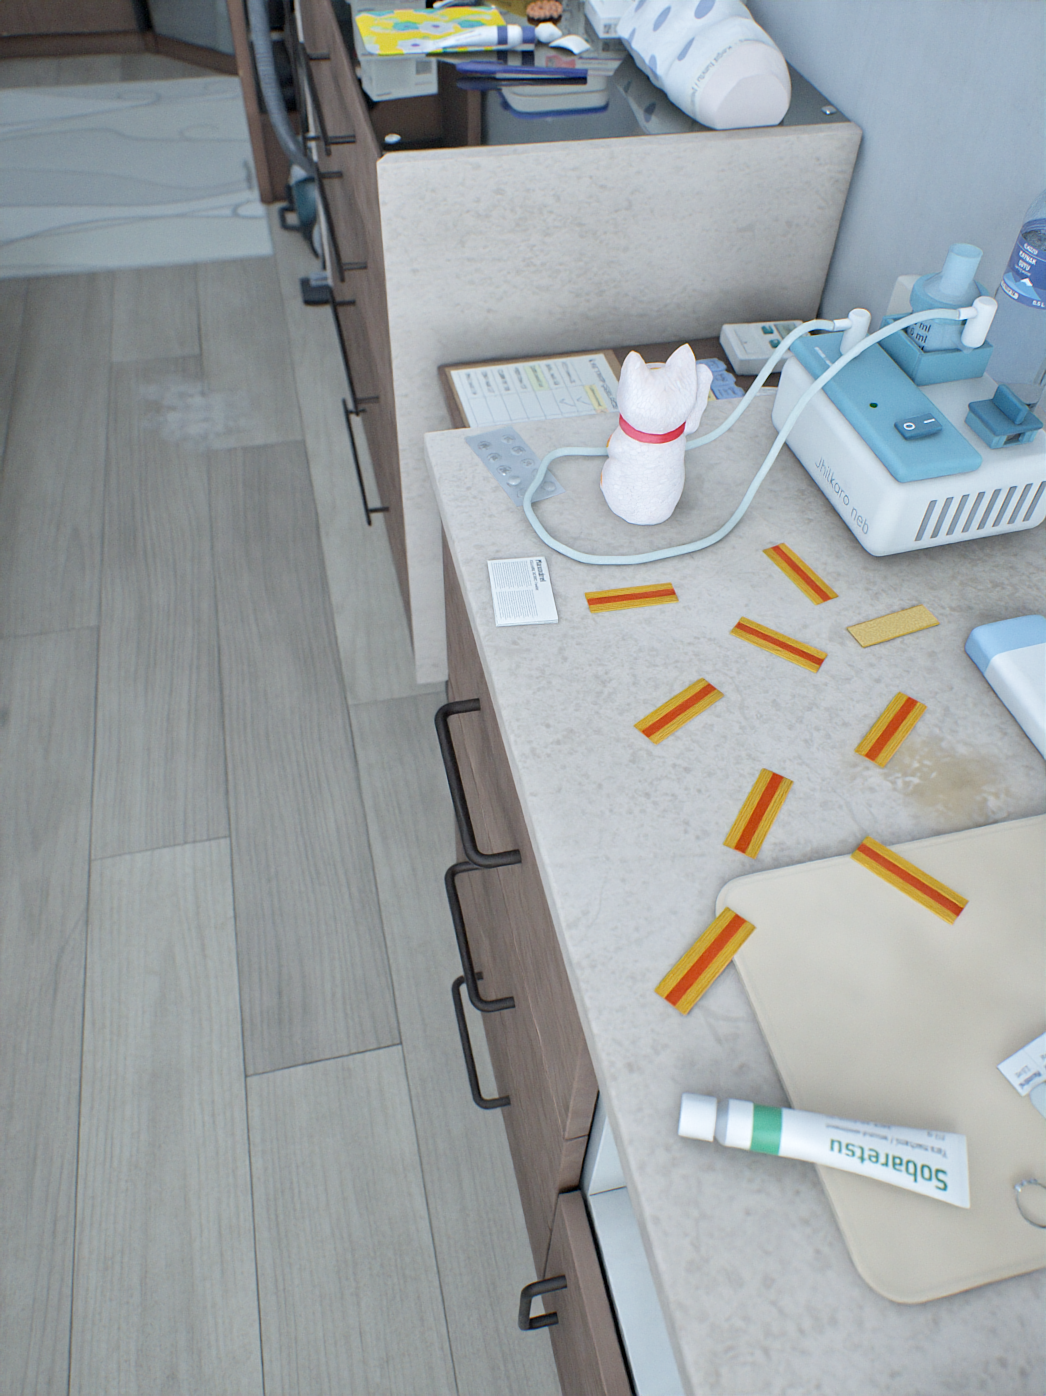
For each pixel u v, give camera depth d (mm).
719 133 1050
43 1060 1291
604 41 1208
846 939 533
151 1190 1198
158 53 3462
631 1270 771
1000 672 639
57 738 1615
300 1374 1087
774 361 1122
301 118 1682
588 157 1021
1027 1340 424
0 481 2013
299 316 2433
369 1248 1166
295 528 1949
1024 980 522
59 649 1735
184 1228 1174
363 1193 1203
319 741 1626
